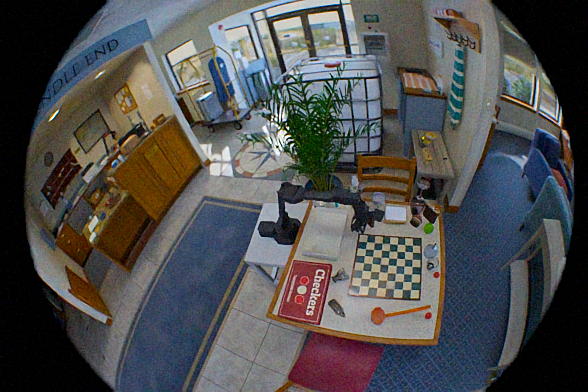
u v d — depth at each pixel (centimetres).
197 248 214.6
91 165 253.3
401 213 105.3
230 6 237.1
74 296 105.4
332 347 88.6
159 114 243.9
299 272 94.5
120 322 150.2
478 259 133.8
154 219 249.0
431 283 77.3
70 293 99.9
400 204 112.2
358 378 71.9
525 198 147.7
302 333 136.0
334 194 88.1
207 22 267.9
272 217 144.5
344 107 184.0
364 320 75.0
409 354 102.8
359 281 87.9
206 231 229.7
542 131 104.2
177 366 117.7
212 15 254.5
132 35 133.2
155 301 171.9
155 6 114.8
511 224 138.7
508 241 129.4
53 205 180.6
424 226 95.5
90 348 102.4
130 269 206.4
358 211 85.3
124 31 118.1
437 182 205.3
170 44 315.2
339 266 96.0
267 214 147.4
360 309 79.0
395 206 112.0
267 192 252.7
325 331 75.4
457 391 56.4
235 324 148.8
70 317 135.4
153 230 248.2
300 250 106.9
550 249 48.1
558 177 85.1
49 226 165.1
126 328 144.9
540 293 55.7
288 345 130.5
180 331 146.1
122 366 101.5
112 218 182.9
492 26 44.2
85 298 125.4
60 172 194.9
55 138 167.8
